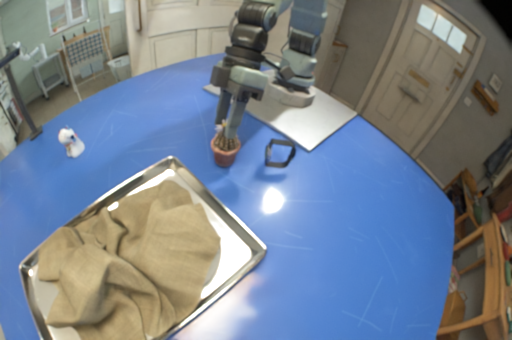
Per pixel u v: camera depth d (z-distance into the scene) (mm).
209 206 382
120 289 261
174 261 265
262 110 553
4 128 1054
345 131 583
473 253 886
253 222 377
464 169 1183
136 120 505
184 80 652
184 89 611
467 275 849
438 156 1493
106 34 1778
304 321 296
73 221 314
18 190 353
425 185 524
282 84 565
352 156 517
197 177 416
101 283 215
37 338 210
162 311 279
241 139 490
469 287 759
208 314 291
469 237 779
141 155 436
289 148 493
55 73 1915
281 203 405
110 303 246
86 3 1424
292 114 562
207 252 285
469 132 989
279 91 561
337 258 356
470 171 1182
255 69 272
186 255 278
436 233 422
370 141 583
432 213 460
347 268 348
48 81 1780
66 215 341
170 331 250
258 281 324
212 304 299
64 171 396
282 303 309
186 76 674
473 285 722
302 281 330
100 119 506
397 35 1020
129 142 456
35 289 200
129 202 294
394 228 408
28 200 344
